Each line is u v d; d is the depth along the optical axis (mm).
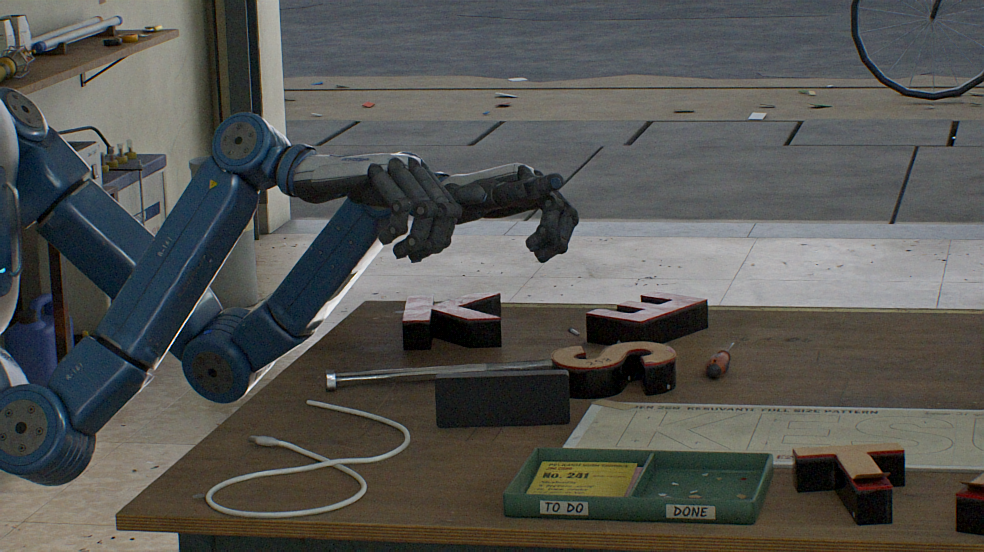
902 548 2468
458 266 7598
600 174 9055
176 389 6290
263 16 8110
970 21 13126
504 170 3295
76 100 7013
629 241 7866
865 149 9369
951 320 3349
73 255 3660
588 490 2647
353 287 7366
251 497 2689
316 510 2621
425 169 2988
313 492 2699
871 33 12772
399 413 2998
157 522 2640
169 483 2750
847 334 3295
